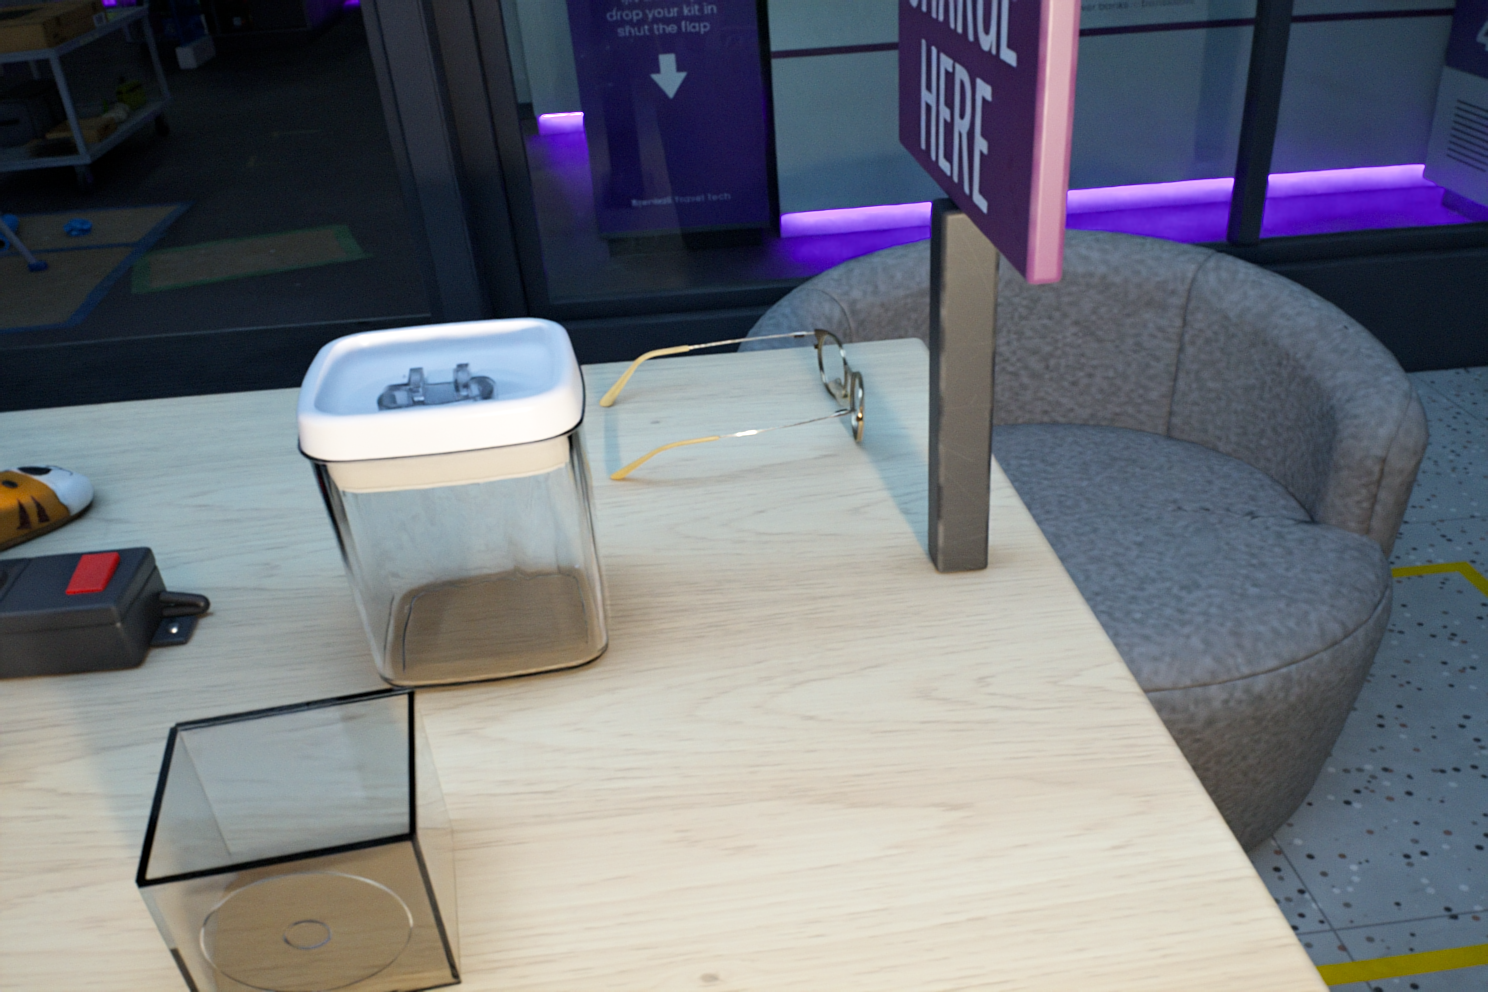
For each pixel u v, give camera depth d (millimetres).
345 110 6215
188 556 684
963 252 538
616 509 705
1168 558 1522
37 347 3531
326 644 604
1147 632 1402
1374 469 1517
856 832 477
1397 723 1863
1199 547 1541
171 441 814
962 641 579
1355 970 1483
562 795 503
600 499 716
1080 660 563
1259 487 1673
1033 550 645
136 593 597
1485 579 2175
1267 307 1672
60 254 4315
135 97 5759
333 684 576
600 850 476
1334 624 1434
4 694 582
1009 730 524
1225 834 468
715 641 589
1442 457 2561
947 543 619
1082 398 1863
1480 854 1630
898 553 649
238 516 721
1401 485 1526
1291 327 1644
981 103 475
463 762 523
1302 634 1412
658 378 865
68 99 4815
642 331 2684
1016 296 1795
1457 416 2717
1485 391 2817
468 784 512
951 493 603
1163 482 1686
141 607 601
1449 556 2244
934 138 553
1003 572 628
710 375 865
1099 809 482
